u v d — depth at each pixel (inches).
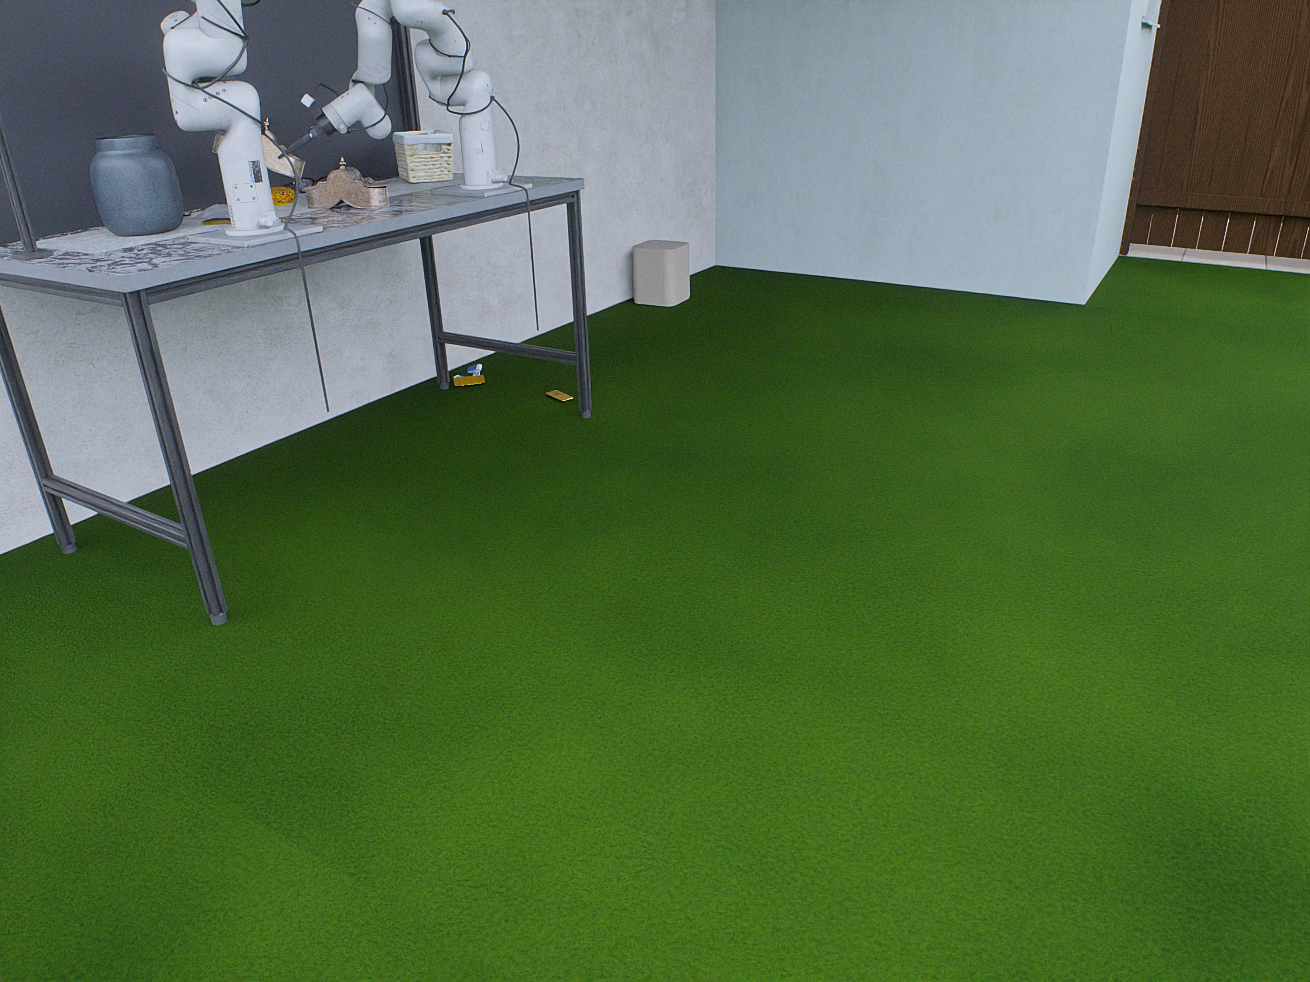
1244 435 112.02
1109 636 74.15
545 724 66.32
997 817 56.85
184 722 67.17
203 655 74.99
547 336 159.88
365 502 100.92
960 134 171.75
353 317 124.93
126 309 67.14
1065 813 56.90
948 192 177.05
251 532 95.02
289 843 56.34
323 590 84.08
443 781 61.18
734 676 70.93
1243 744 61.85
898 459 107.86
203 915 51.38
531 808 58.78
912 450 110.19
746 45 187.16
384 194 92.67
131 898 52.46
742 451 111.21
